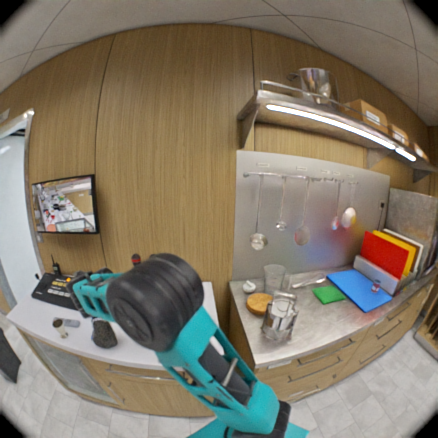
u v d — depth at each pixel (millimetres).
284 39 800
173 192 979
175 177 961
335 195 1101
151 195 967
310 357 632
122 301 162
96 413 602
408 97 846
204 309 223
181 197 991
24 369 564
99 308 234
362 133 731
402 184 1193
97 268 1022
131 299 159
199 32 745
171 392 620
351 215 1158
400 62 490
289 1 436
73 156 841
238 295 998
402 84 726
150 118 866
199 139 929
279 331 623
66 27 369
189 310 195
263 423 166
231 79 860
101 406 689
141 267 200
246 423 169
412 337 979
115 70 747
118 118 836
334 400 768
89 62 687
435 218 670
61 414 406
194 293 212
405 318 836
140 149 900
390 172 1137
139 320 161
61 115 754
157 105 852
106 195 930
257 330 730
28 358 719
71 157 840
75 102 753
